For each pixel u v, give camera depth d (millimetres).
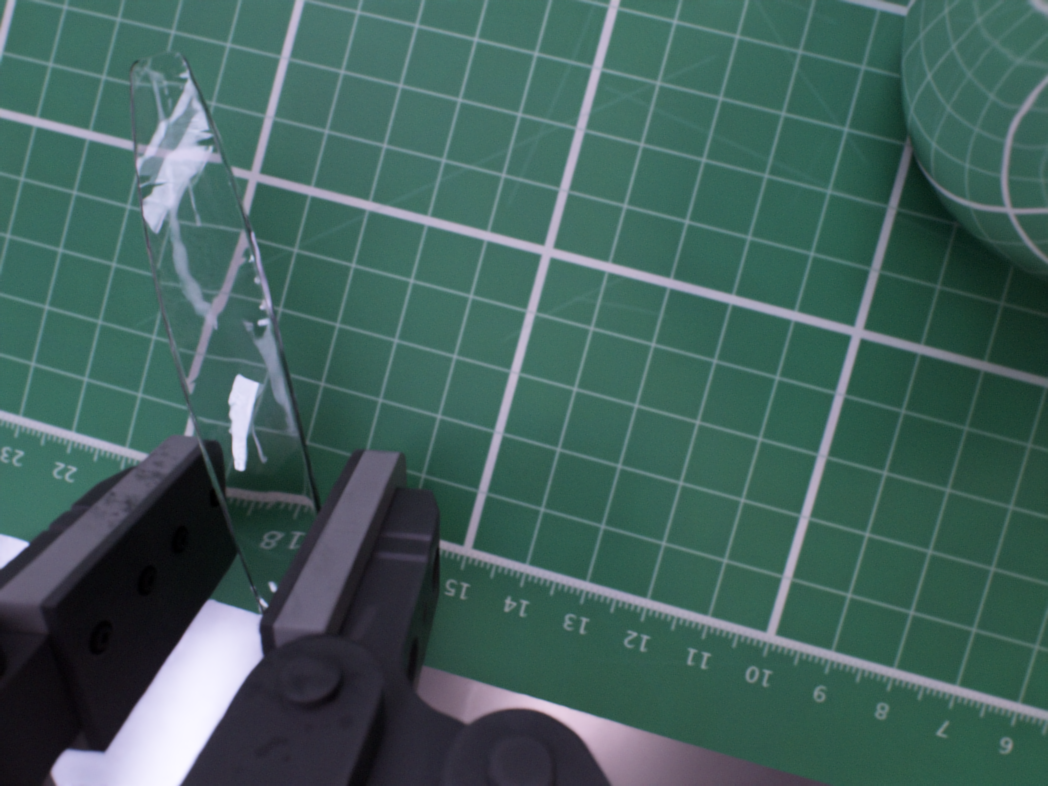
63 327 109
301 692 53
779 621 102
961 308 100
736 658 103
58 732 67
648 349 103
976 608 100
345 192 106
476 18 104
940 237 100
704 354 102
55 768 114
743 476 102
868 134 100
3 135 109
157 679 112
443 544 106
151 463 86
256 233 107
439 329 105
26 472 110
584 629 104
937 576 101
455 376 105
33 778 63
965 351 100
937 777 101
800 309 101
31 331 110
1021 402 99
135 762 113
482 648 106
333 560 71
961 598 100
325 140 106
